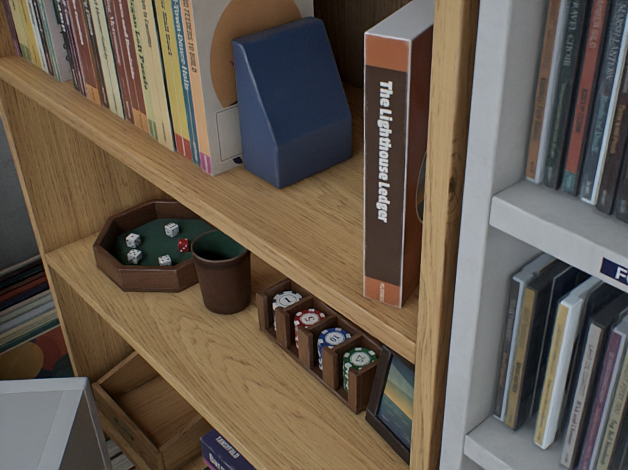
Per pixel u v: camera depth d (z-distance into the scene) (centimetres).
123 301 107.5
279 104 68.1
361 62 88.2
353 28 87.0
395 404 83.4
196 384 93.6
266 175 70.9
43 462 88.9
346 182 71.6
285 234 64.5
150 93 76.9
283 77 68.3
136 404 135.1
